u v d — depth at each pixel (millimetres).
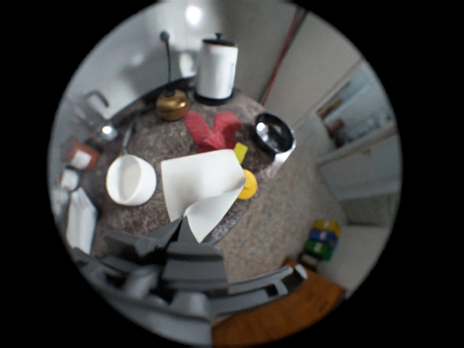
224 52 177
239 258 919
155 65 214
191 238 62
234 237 997
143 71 201
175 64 263
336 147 1895
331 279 456
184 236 63
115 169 163
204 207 135
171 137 276
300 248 1051
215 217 158
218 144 280
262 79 799
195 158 261
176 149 267
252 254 955
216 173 233
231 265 876
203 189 206
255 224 1083
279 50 500
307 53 402
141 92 259
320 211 1315
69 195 121
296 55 479
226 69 229
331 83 439
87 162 160
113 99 188
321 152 1825
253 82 756
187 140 282
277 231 1094
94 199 162
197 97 321
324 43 242
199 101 333
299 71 577
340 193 1328
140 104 281
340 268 471
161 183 231
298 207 1256
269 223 1113
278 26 260
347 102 1433
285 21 223
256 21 210
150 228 190
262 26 247
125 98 224
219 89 289
